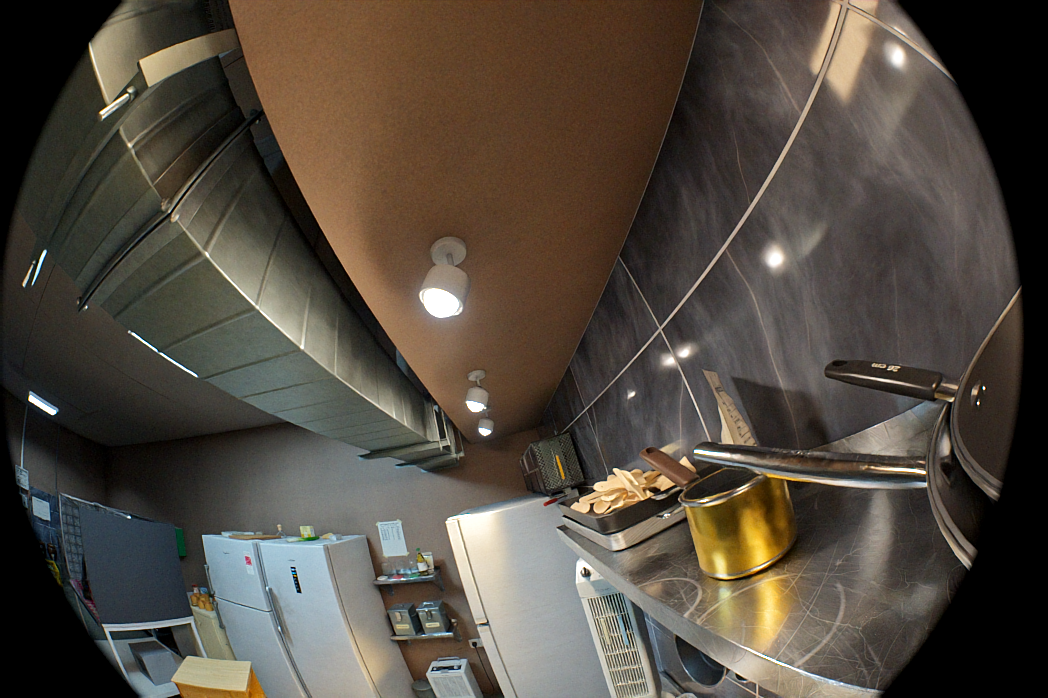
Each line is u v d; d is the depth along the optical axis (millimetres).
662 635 564
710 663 235
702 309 400
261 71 142
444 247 460
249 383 420
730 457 167
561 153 367
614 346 739
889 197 78
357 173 310
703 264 374
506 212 445
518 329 800
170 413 1469
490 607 999
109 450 1473
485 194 404
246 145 238
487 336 788
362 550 1687
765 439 296
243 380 405
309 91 193
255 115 221
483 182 385
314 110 215
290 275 381
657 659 572
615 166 403
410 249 457
